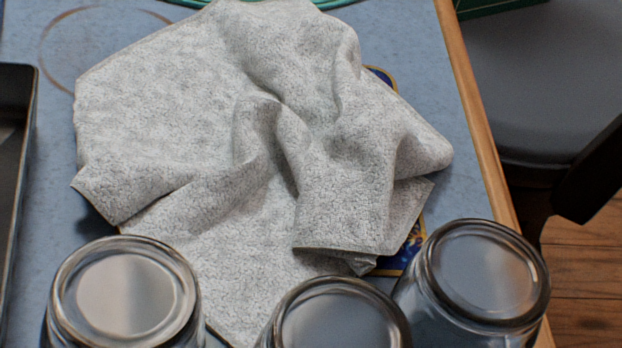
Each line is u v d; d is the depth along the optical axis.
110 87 0.626
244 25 0.658
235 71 0.661
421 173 0.605
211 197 0.561
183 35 0.679
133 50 0.658
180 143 0.607
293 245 0.558
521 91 1.126
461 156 0.654
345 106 0.572
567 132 1.097
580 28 1.230
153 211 0.556
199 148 0.607
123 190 0.548
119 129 0.599
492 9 1.206
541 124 1.096
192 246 0.554
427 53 0.723
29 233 0.548
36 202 0.563
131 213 0.553
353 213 0.552
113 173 0.547
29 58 0.644
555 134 1.093
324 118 0.637
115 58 0.649
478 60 1.149
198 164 0.592
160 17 0.696
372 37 0.725
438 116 0.677
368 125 0.561
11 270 0.489
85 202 0.570
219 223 0.568
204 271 0.544
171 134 0.610
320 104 0.640
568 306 1.768
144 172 0.553
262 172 0.580
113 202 0.546
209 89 0.637
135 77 0.636
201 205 0.558
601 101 1.142
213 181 0.561
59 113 0.615
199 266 0.545
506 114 1.097
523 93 1.124
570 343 1.711
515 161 1.098
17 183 0.515
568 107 1.123
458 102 0.691
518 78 1.139
